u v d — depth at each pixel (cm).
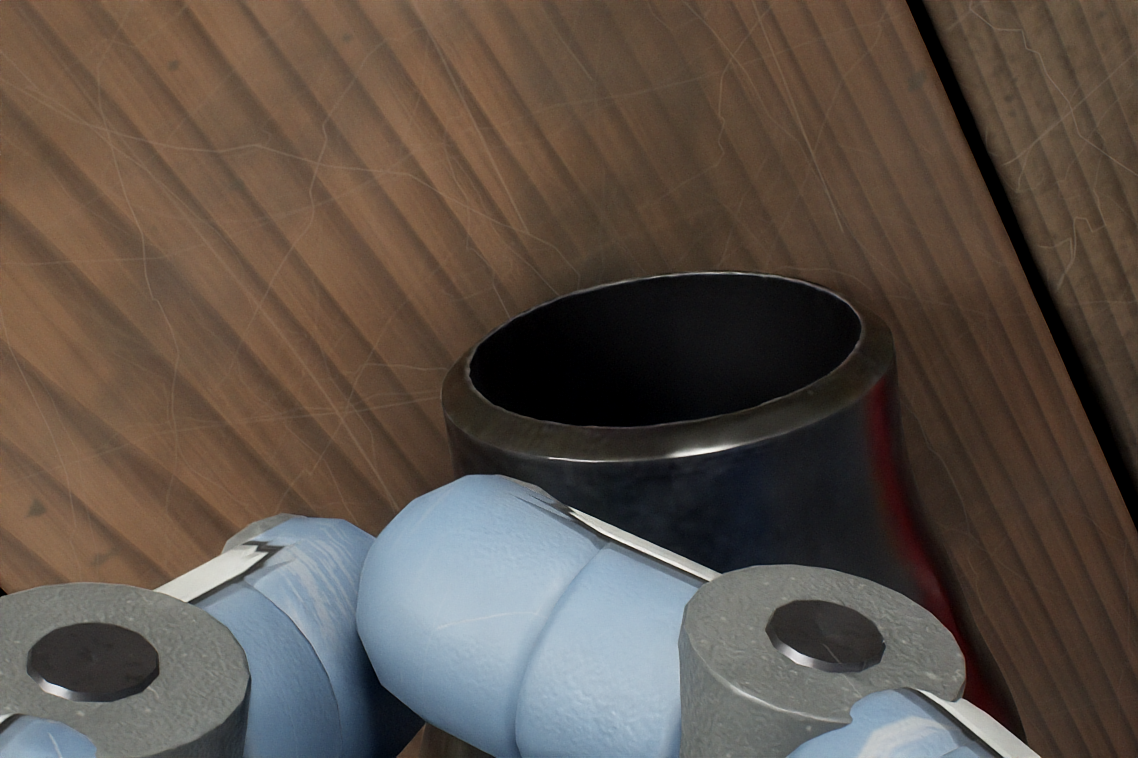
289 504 32.3
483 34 29.3
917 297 34.2
